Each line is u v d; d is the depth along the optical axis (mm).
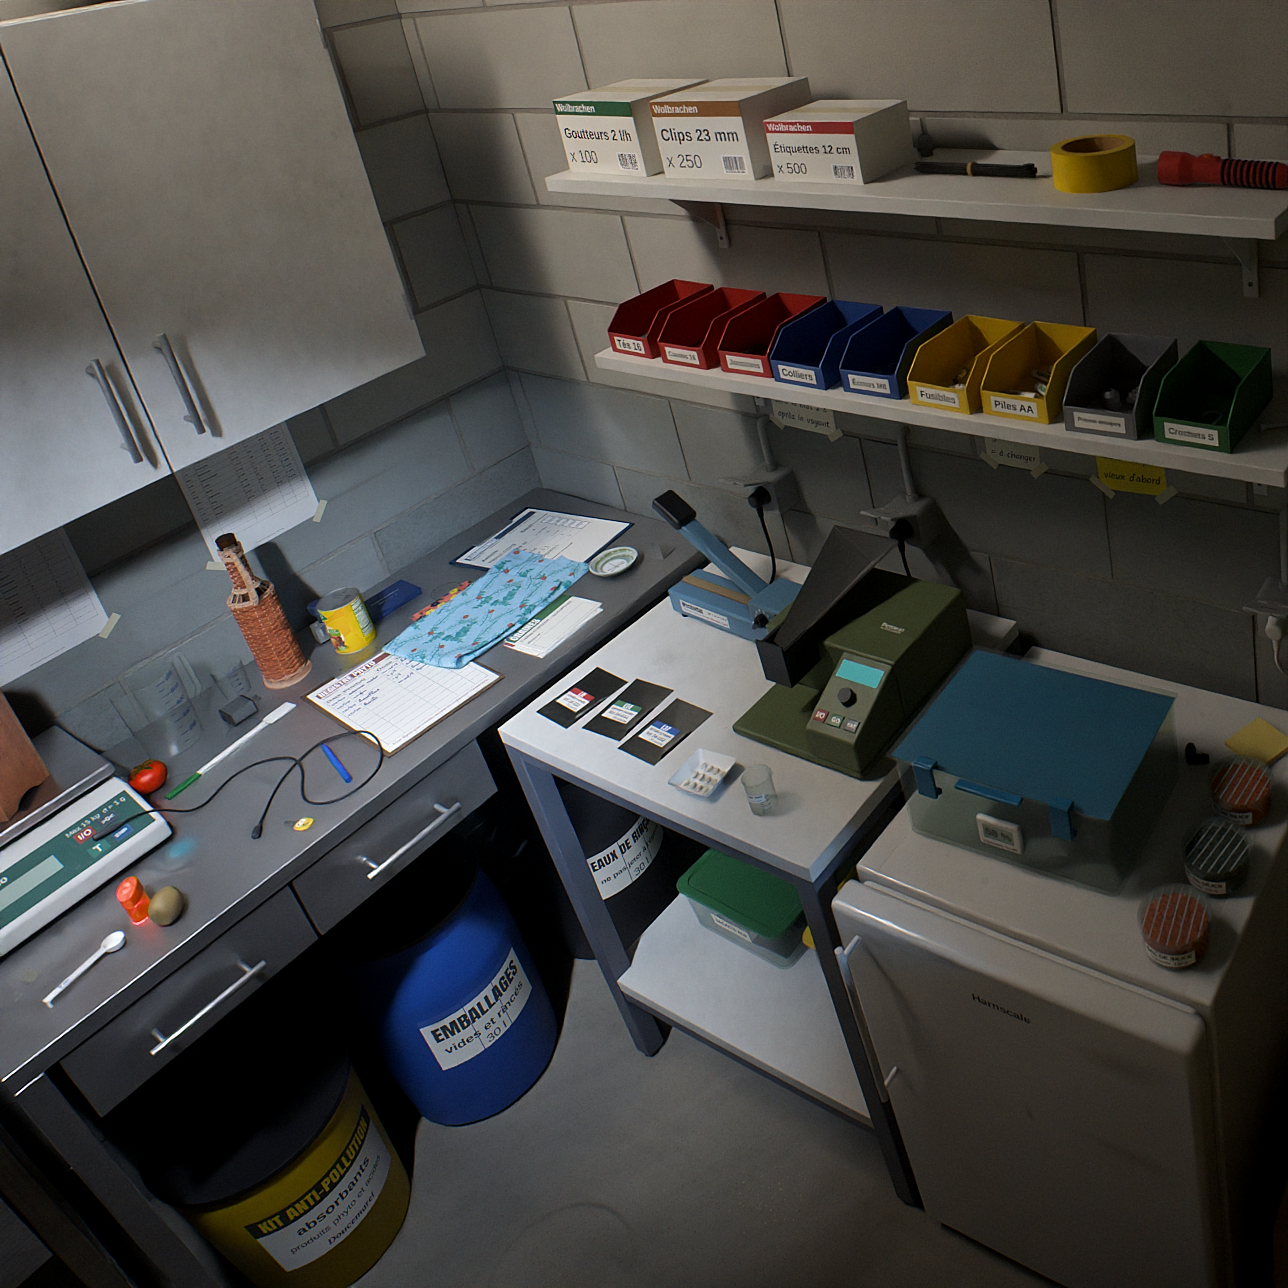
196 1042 1914
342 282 1817
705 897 2049
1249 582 1727
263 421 1715
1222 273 1546
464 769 1786
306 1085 1699
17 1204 1222
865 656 1712
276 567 2039
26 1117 1653
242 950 1465
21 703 1662
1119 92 1514
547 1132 1969
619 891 2284
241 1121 1637
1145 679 1841
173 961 1377
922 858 1532
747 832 1562
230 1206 1538
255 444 1990
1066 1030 1334
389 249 1888
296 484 2064
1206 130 1477
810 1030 1899
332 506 2133
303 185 1746
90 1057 1284
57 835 1479
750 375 1736
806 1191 1851
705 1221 1808
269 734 1788
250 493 1986
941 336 1636
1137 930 1394
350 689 1882
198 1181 1542
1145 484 1745
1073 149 1439
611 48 1928
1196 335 1603
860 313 1788
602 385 2319
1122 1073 1317
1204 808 1573
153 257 1554
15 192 1389
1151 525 1773
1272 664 1768
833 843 1540
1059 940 1390
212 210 1623
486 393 2431
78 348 1473
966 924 1442
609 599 2099
